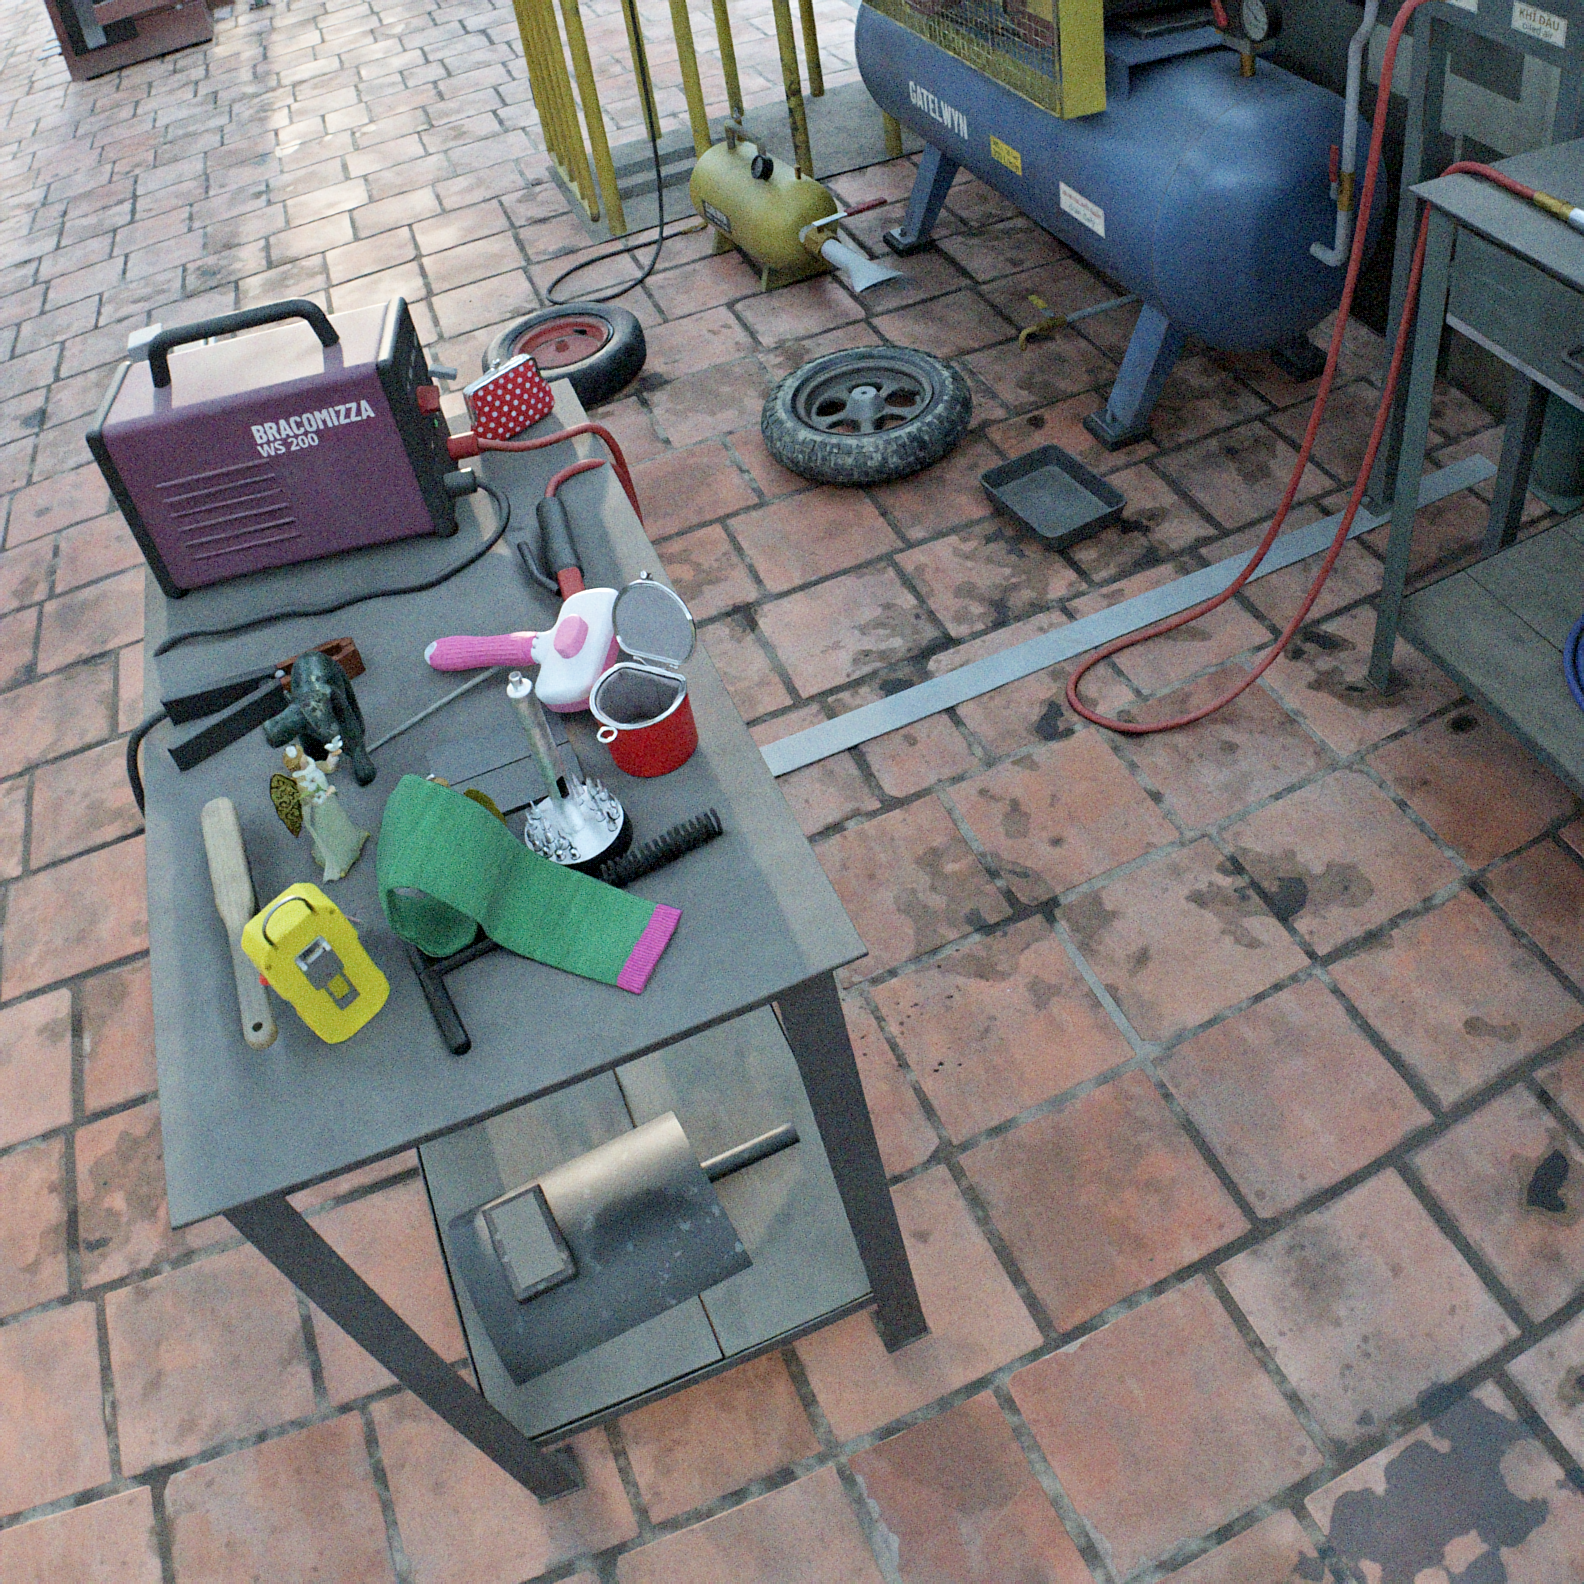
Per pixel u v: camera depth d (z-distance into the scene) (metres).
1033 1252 1.510
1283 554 2.439
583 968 0.950
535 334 3.173
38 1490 1.287
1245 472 2.645
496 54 5.220
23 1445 1.329
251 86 5.358
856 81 4.502
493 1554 1.259
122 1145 1.667
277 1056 0.908
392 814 0.932
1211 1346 1.400
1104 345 3.052
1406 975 1.753
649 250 3.638
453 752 1.130
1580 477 2.461
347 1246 1.553
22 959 1.925
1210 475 2.647
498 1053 0.905
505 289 3.546
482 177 4.190
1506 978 1.729
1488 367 2.702
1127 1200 1.551
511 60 5.136
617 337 3.090
